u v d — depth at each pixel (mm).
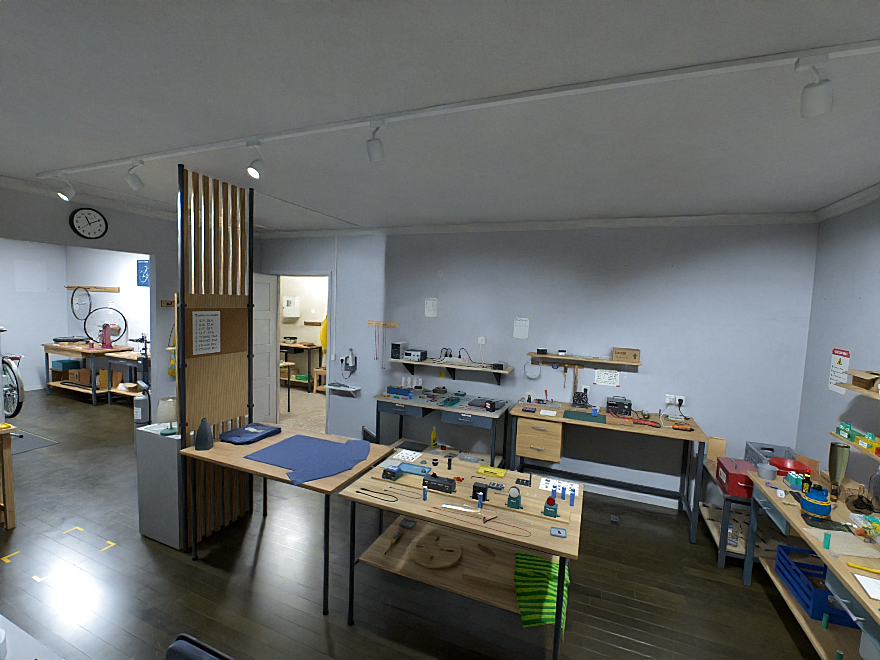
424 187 2787
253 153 2231
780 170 2159
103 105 1696
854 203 2565
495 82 1419
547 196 2893
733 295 3258
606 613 2267
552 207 3213
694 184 2471
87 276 6682
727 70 1252
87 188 3133
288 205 3503
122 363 5744
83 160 2443
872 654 1716
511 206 3235
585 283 3690
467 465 2465
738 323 3255
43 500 3207
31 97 1638
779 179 2304
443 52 1258
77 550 2615
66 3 1084
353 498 2016
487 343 4080
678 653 2011
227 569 2508
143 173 2681
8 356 4140
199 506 2758
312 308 7510
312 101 1608
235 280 2922
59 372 6809
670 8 1028
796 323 3109
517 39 1180
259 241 5136
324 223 4308
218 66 1377
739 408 3285
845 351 2597
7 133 2036
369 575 2513
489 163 2254
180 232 2487
